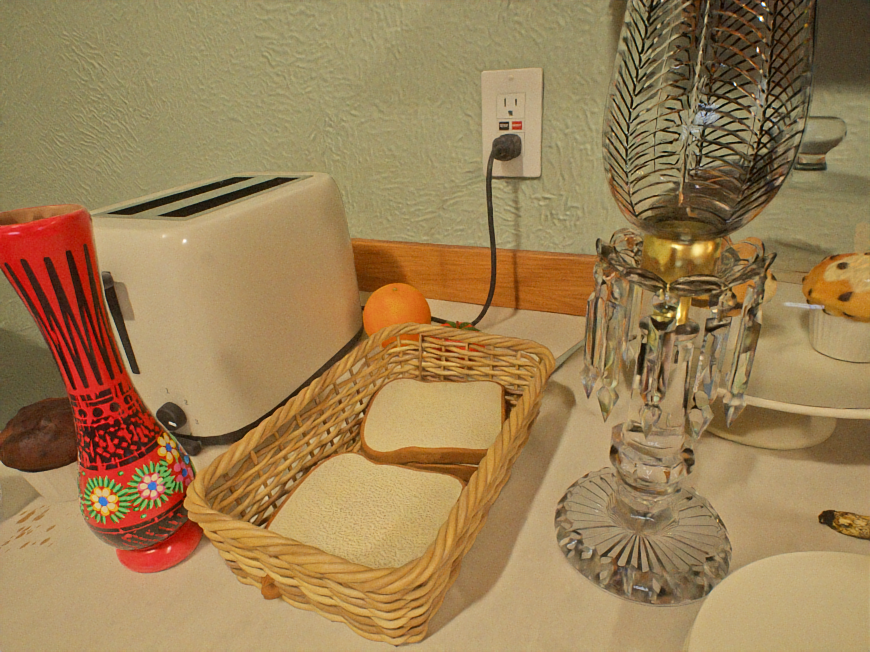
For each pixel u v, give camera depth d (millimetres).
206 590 341
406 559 310
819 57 491
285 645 305
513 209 666
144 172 890
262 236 457
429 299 748
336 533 332
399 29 628
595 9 543
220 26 719
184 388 442
